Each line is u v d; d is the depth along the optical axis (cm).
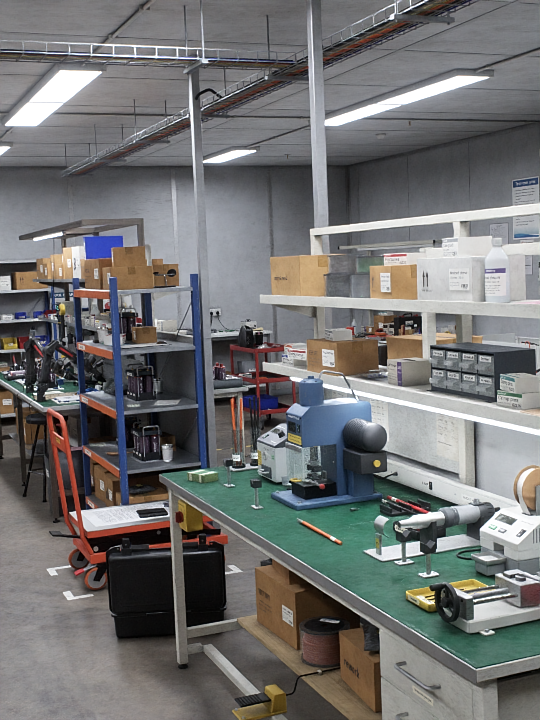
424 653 246.4
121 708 407.1
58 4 480.6
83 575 587.0
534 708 235.7
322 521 348.1
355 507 365.8
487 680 222.7
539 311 269.1
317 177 458.7
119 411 608.1
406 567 292.5
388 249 1279.5
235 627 453.0
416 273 347.5
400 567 292.8
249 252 1319.5
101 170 1238.8
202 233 617.9
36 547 651.0
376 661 350.3
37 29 528.3
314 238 454.8
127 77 671.1
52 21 512.7
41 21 511.8
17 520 724.3
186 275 1289.3
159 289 612.3
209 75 676.1
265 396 1136.8
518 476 287.7
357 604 269.5
